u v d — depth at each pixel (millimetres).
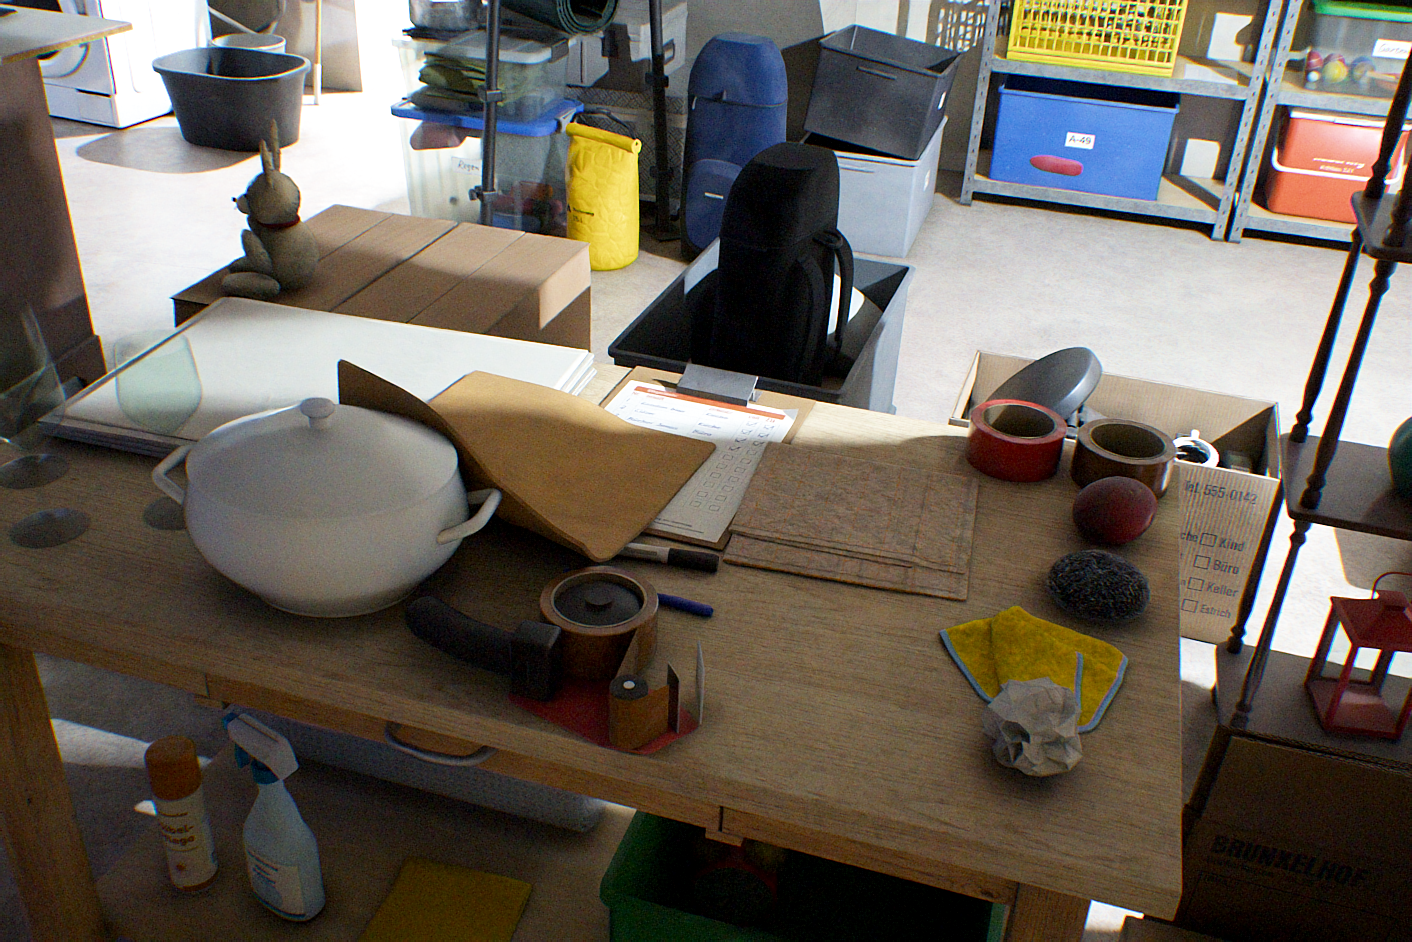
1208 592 2476
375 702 1085
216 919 1563
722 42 3789
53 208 2984
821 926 1589
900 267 2527
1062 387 2470
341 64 5678
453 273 2578
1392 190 4676
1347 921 1567
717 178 3900
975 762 1035
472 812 1731
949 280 4103
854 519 1325
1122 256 4359
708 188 3929
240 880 1615
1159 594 1248
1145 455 1444
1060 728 988
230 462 1112
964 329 3778
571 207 3964
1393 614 2059
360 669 1100
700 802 1105
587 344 2855
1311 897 1561
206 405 1433
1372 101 4192
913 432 1509
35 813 1398
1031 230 4542
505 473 1337
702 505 1343
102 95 5108
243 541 1087
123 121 5052
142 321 3575
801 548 1282
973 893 1064
